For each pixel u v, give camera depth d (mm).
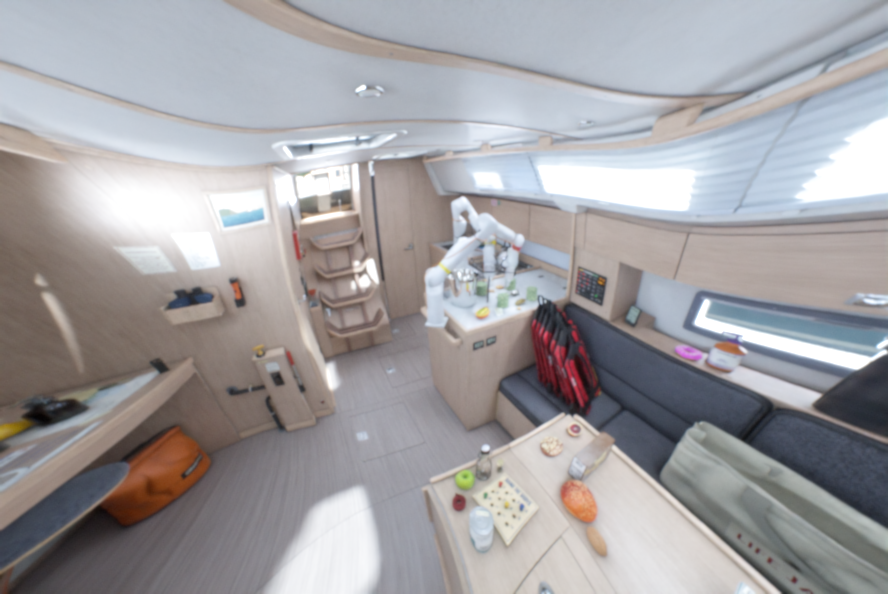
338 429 1956
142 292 1307
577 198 1460
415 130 1069
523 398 1664
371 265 3177
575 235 1733
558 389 1609
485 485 889
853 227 845
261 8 270
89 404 1249
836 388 974
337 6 265
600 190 1276
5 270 1188
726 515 930
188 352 1476
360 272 3114
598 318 1682
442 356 2062
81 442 1054
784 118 716
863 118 676
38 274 1207
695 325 1419
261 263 1526
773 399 1022
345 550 1223
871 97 667
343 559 1201
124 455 1548
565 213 2023
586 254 1703
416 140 1415
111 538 1493
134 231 1225
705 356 1234
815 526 941
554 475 893
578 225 1687
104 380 1391
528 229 2475
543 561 691
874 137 686
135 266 1266
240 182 1317
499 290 2135
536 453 1003
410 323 3543
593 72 428
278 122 609
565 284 2175
